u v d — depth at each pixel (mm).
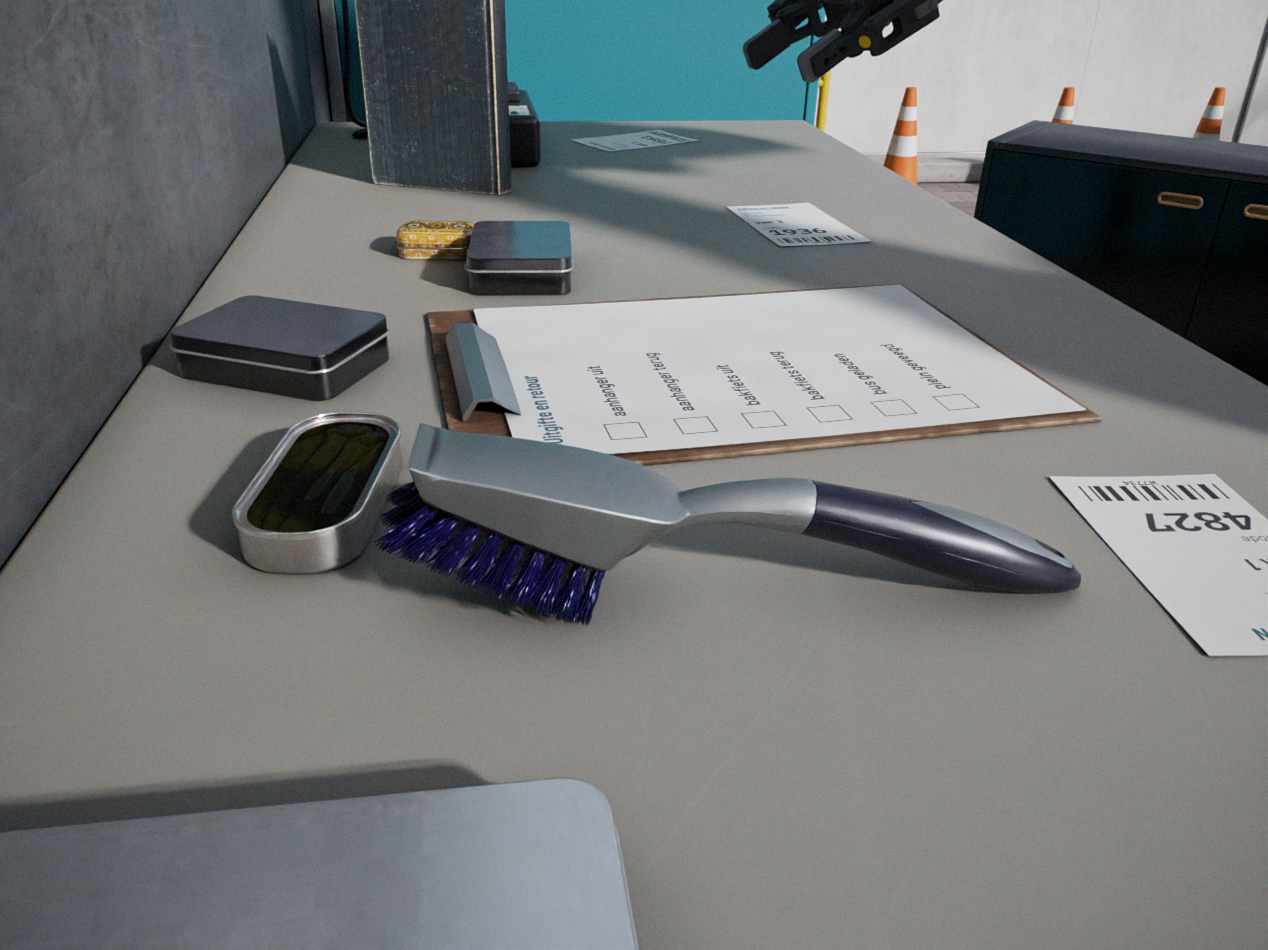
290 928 222
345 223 834
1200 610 377
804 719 321
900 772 302
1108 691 336
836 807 289
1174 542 419
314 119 1253
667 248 788
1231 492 457
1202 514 440
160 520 419
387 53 898
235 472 457
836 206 920
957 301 689
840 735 315
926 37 5631
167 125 641
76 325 480
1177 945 252
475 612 368
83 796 287
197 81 719
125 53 570
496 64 879
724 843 277
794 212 895
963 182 5244
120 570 387
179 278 649
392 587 380
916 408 524
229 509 428
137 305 567
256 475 413
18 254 423
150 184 601
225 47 808
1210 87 6016
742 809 288
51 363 450
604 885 234
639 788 294
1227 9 5809
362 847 242
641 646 352
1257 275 2280
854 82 5689
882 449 490
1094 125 6020
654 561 399
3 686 327
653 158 1093
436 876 235
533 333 608
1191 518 437
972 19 5622
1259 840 282
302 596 374
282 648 347
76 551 397
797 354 588
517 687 332
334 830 246
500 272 670
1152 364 595
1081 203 2436
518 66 1402
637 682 335
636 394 533
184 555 396
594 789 260
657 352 586
